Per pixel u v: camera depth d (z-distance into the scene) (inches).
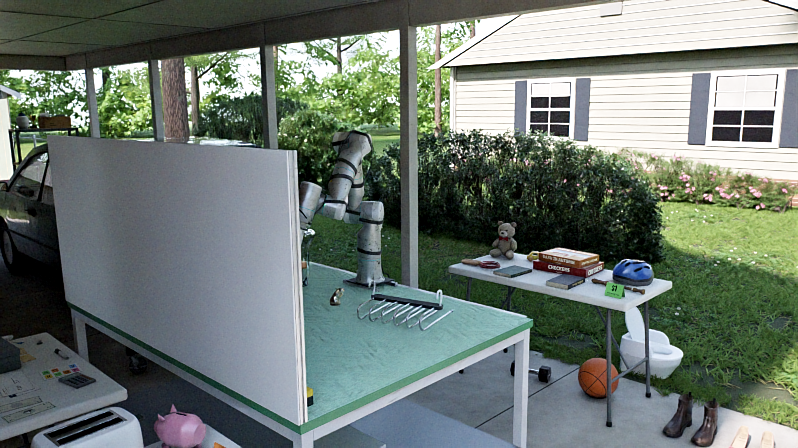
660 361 161.18
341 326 109.58
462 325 109.33
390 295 127.11
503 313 115.33
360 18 207.54
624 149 469.07
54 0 192.05
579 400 153.27
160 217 92.68
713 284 241.96
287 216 71.10
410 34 194.17
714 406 137.93
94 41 309.64
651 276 146.11
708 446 132.11
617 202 295.35
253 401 82.46
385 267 275.81
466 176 329.69
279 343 75.89
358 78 1612.66
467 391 158.82
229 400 87.63
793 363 170.35
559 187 324.69
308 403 80.30
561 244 290.82
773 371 163.39
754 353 178.03
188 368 93.99
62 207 120.20
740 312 214.12
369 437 108.01
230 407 131.86
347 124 493.21
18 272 276.20
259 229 75.33
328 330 107.70
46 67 389.57
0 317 220.02
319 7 212.01
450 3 181.11
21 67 380.09
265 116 252.47
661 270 267.28
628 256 273.49
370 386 86.01
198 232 85.56
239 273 79.85
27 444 96.07
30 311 226.17
